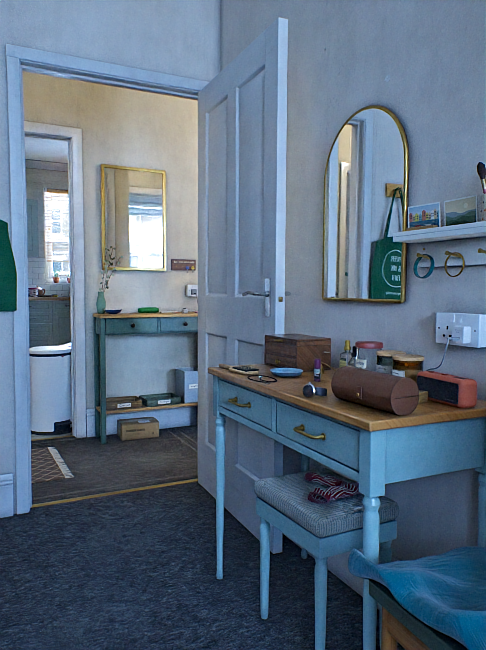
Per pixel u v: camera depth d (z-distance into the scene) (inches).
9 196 98.70
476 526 59.24
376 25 71.55
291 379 68.47
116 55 105.30
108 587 77.42
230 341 100.18
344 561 78.83
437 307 63.25
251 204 91.25
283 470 95.28
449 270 61.58
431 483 64.78
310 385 56.71
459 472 61.05
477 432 54.02
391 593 42.00
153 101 157.39
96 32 103.50
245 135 92.80
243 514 96.54
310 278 86.38
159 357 162.65
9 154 97.85
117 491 112.98
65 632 67.54
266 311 86.31
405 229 66.68
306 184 86.79
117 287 156.06
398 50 68.06
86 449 142.37
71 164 148.85
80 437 153.47
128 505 106.10
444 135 61.85
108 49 104.61
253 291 85.60
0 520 99.42
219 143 103.25
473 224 53.48
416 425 49.31
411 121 66.30
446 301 62.06
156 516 101.07
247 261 93.14
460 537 61.21
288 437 60.58
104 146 152.24
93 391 154.91
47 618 70.35
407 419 48.72
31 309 274.05
